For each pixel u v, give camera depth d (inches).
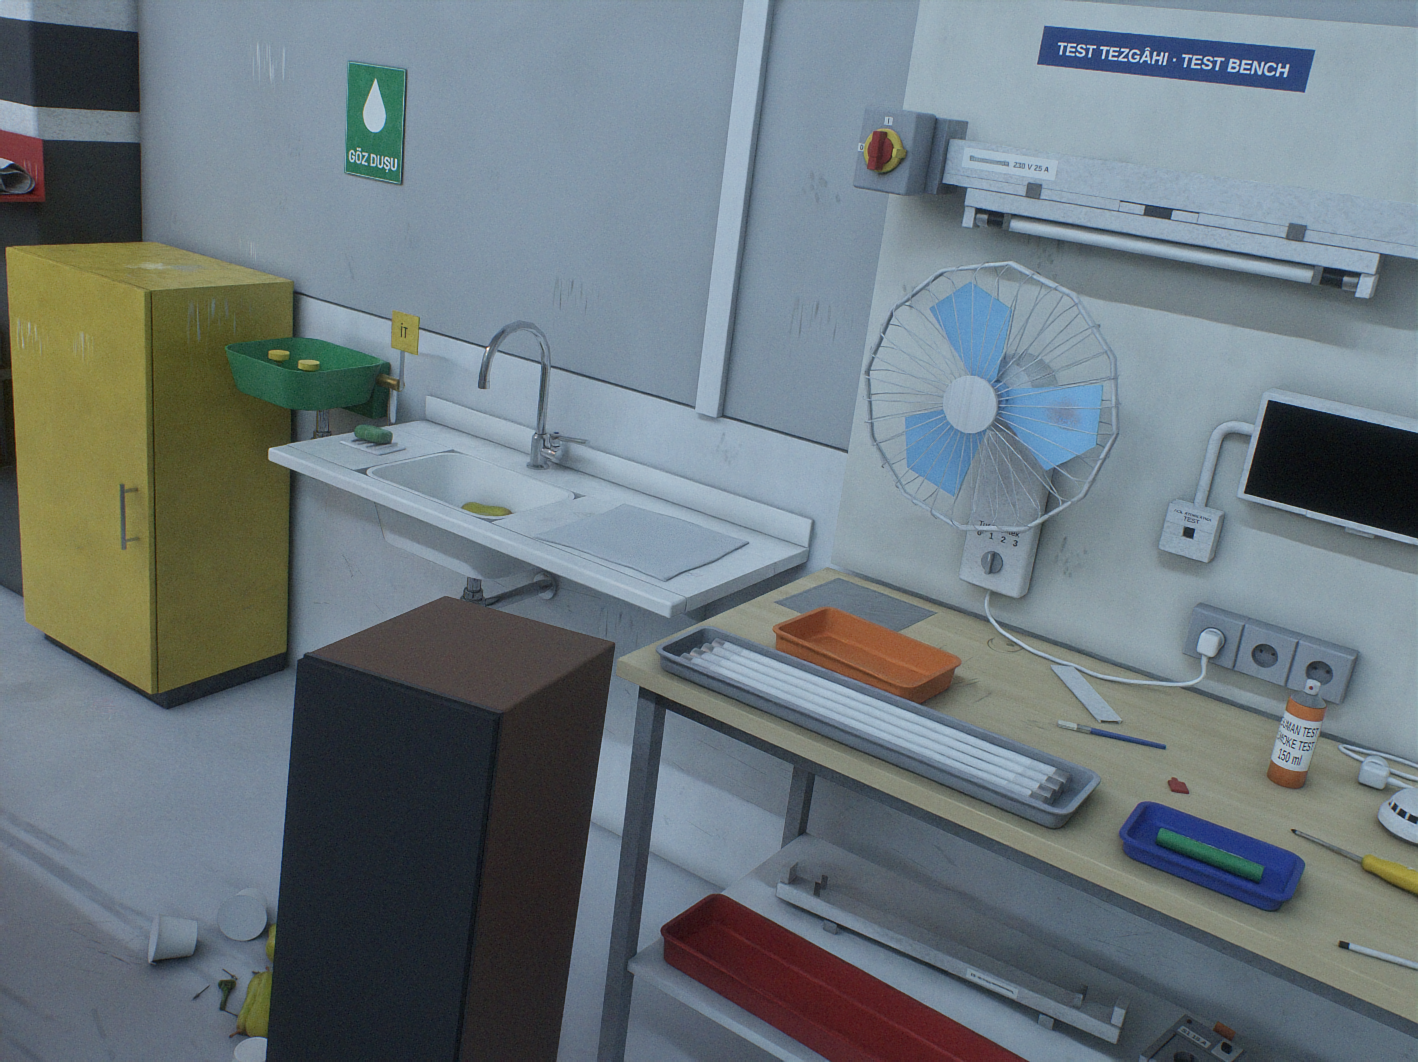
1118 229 80.91
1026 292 89.47
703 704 79.05
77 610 139.96
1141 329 85.57
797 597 95.57
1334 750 82.01
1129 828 67.60
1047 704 83.40
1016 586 92.26
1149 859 66.30
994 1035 86.36
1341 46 75.89
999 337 82.49
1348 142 76.66
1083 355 88.09
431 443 121.06
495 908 66.83
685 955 87.82
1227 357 82.87
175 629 134.89
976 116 89.02
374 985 67.21
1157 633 88.98
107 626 137.12
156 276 128.35
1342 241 73.96
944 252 92.28
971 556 93.79
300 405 121.31
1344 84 76.18
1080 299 87.45
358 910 66.71
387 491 107.00
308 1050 69.58
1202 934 65.39
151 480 127.83
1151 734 81.07
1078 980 92.91
